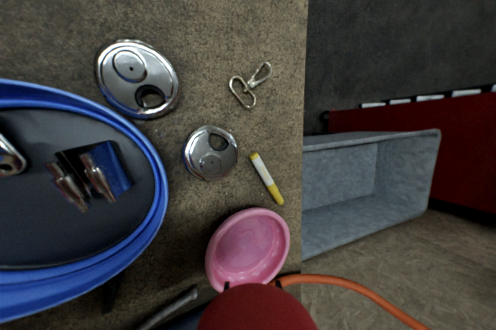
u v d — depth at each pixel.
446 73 1.875
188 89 0.184
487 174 0.680
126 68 0.141
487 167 0.678
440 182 0.779
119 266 0.165
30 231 0.155
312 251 0.522
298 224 0.281
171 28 0.169
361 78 1.473
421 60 1.701
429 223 0.737
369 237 0.660
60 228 0.162
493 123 0.657
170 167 0.191
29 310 0.143
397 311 0.255
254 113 0.217
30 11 0.137
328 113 1.310
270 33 0.207
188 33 0.175
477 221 0.753
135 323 0.208
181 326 0.214
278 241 0.249
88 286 0.156
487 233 0.686
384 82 1.583
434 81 1.835
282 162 0.247
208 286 0.237
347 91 1.443
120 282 0.187
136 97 0.154
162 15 0.165
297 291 0.308
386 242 0.634
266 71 0.213
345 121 1.130
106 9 0.151
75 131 0.154
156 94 0.174
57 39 0.144
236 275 0.237
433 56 1.749
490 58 2.076
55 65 0.145
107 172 0.145
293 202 0.269
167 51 0.171
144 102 0.171
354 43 1.376
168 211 0.199
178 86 0.165
